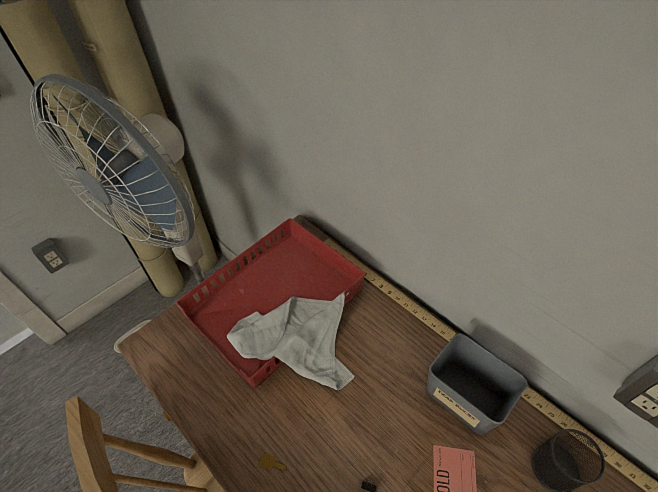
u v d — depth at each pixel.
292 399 0.864
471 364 0.860
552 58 0.505
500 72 0.560
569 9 0.464
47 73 1.088
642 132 0.481
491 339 0.908
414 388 0.874
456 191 0.737
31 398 1.631
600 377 0.743
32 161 1.336
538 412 0.840
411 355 0.919
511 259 0.735
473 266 0.817
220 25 0.968
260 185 1.310
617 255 0.589
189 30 1.082
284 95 0.944
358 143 0.854
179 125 1.516
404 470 0.780
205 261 1.937
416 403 0.855
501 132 0.609
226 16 0.931
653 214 0.523
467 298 0.887
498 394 0.852
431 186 0.774
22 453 1.509
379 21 0.651
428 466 0.783
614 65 0.464
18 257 1.474
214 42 1.028
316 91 0.856
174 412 0.852
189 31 1.085
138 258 1.759
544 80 0.526
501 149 0.625
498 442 0.807
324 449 0.804
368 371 0.898
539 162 0.593
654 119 0.466
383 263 1.050
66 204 1.494
